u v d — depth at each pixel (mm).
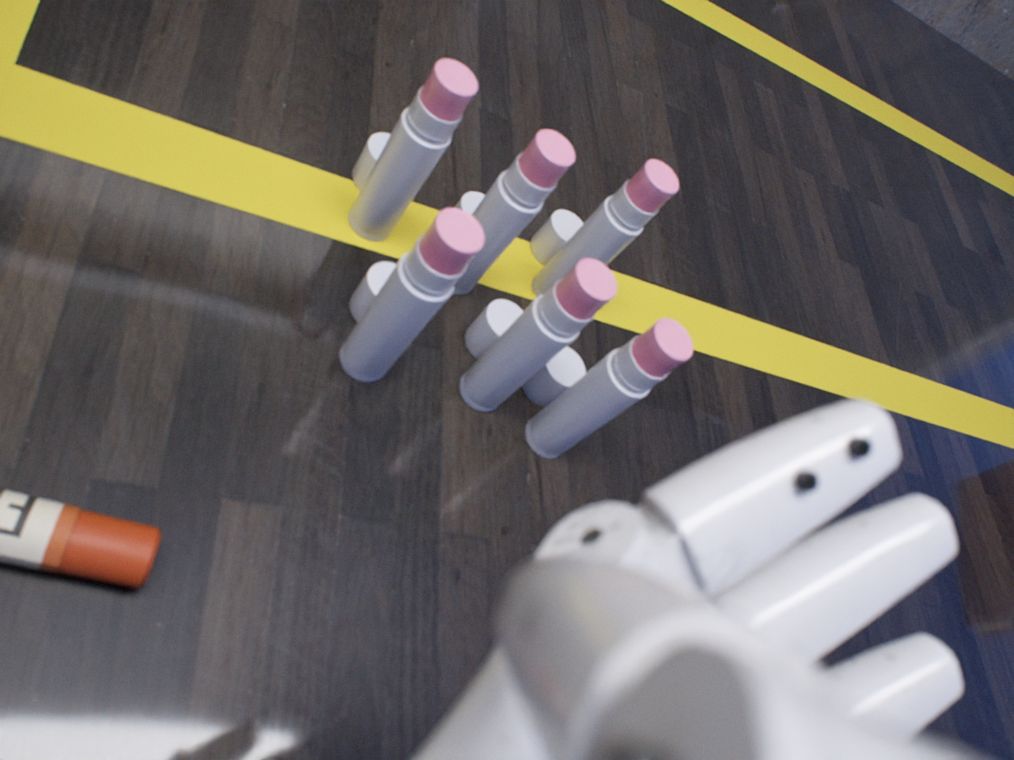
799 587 100
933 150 580
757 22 526
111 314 216
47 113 233
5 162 220
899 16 685
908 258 478
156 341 219
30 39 242
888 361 411
